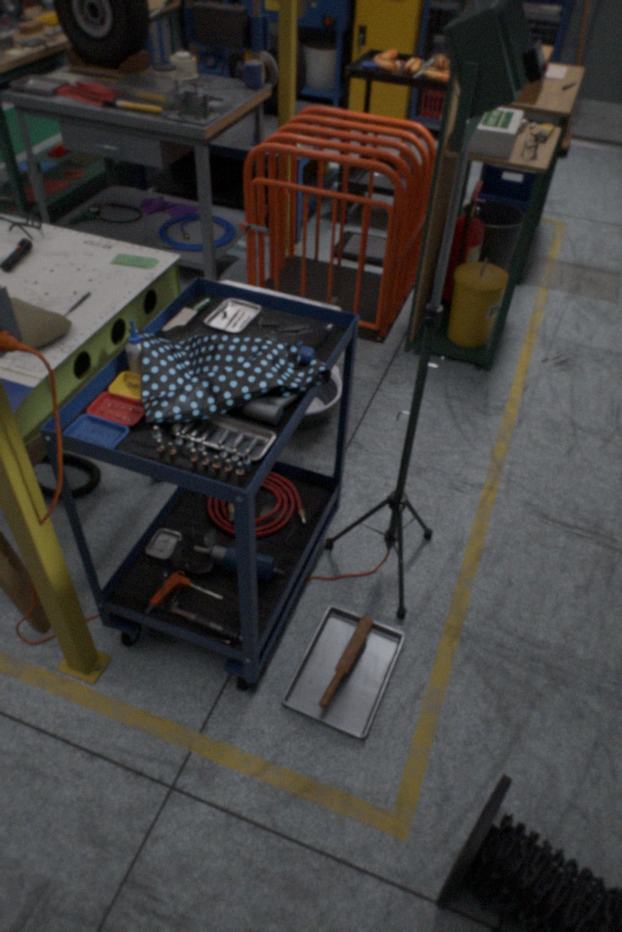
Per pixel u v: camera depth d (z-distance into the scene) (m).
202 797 1.628
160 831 1.571
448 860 1.551
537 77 1.119
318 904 1.479
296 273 3.441
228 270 3.449
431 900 1.492
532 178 3.521
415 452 2.529
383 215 3.982
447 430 2.625
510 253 3.108
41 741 1.709
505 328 3.160
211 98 2.876
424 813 1.621
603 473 2.487
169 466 1.324
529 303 3.330
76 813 1.592
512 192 3.602
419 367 1.601
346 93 3.384
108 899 1.471
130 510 2.270
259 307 1.721
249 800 1.627
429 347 1.556
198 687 1.829
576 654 1.945
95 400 1.430
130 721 1.754
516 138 2.448
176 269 1.816
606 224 4.012
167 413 1.348
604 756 1.737
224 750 1.710
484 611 2.038
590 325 3.207
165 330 1.616
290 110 3.133
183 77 3.047
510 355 3.005
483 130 2.312
